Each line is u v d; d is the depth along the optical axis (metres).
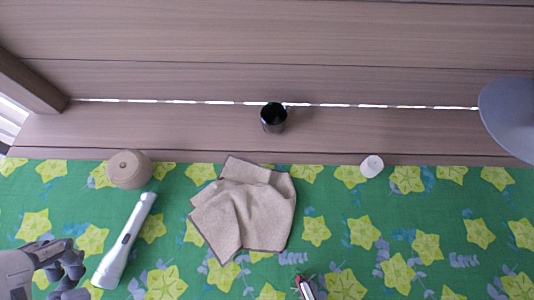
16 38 0.493
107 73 0.584
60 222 0.541
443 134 0.657
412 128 0.663
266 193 0.561
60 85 0.628
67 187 0.575
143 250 0.520
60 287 0.312
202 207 0.541
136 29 0.470
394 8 0.424
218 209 0.545
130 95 0.663
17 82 0.546
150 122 0.656
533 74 0.567
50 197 0.564
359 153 0.633
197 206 0.553
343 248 0.530
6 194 0.563
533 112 0.482
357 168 0.609
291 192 0.564
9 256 0.226
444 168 0.613
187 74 0.584
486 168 0.615
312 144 0.637
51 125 0.646
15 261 0.226
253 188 0.562
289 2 0.417
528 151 0.451
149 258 0.514
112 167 0.523
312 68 0.561
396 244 0.535
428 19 0.442
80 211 0.552
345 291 0.495
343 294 0.492
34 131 0.638
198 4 0.422
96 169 0.595
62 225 0.538
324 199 0.575
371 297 0.492
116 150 0.619
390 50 0.509
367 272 0.511
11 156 0.607
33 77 0.581
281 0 0.415
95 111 0.667
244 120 0.664
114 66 0.562
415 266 0.517
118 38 0.490
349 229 0.547
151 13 0.439
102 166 0.598
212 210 0.543
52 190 0.571
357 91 0.634
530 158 0.447
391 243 0.536
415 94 0.642
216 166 0.605
